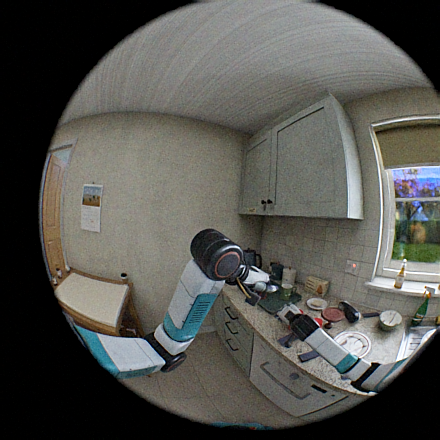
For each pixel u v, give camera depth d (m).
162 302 0.943
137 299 0.793
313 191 0.684
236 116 1.137
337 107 0.562
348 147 0.562
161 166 0.991
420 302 0.202
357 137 0.692
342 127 0.548
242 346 0.622
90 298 0.253
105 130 0.565
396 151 0.489
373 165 0.617
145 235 0.921
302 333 0.266
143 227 0.913
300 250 1.085
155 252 0.965
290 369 0.282
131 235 0.842
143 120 0.818
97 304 0.270
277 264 1.132
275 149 0.966
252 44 0.355
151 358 0.084
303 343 0.375
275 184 0.944
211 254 0.179
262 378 0.391
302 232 1.089
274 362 0.361
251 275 0.273
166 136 0.985
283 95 0.816
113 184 0.728
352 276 0.678
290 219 1.217
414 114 0.245
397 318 0.261
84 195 0.505
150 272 0.919
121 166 0.762
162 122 0.939
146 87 0.514
